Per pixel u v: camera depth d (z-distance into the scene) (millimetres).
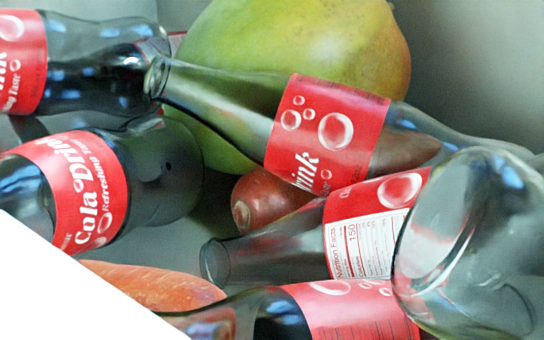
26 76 599
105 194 532
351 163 551
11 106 610
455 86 696
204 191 664
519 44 645
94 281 162
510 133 675
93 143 541
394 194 508
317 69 602
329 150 551
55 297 159
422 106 724
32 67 600
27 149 513
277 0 606
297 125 553
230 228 624
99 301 158
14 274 165
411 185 507
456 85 695
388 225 504
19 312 156
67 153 521
